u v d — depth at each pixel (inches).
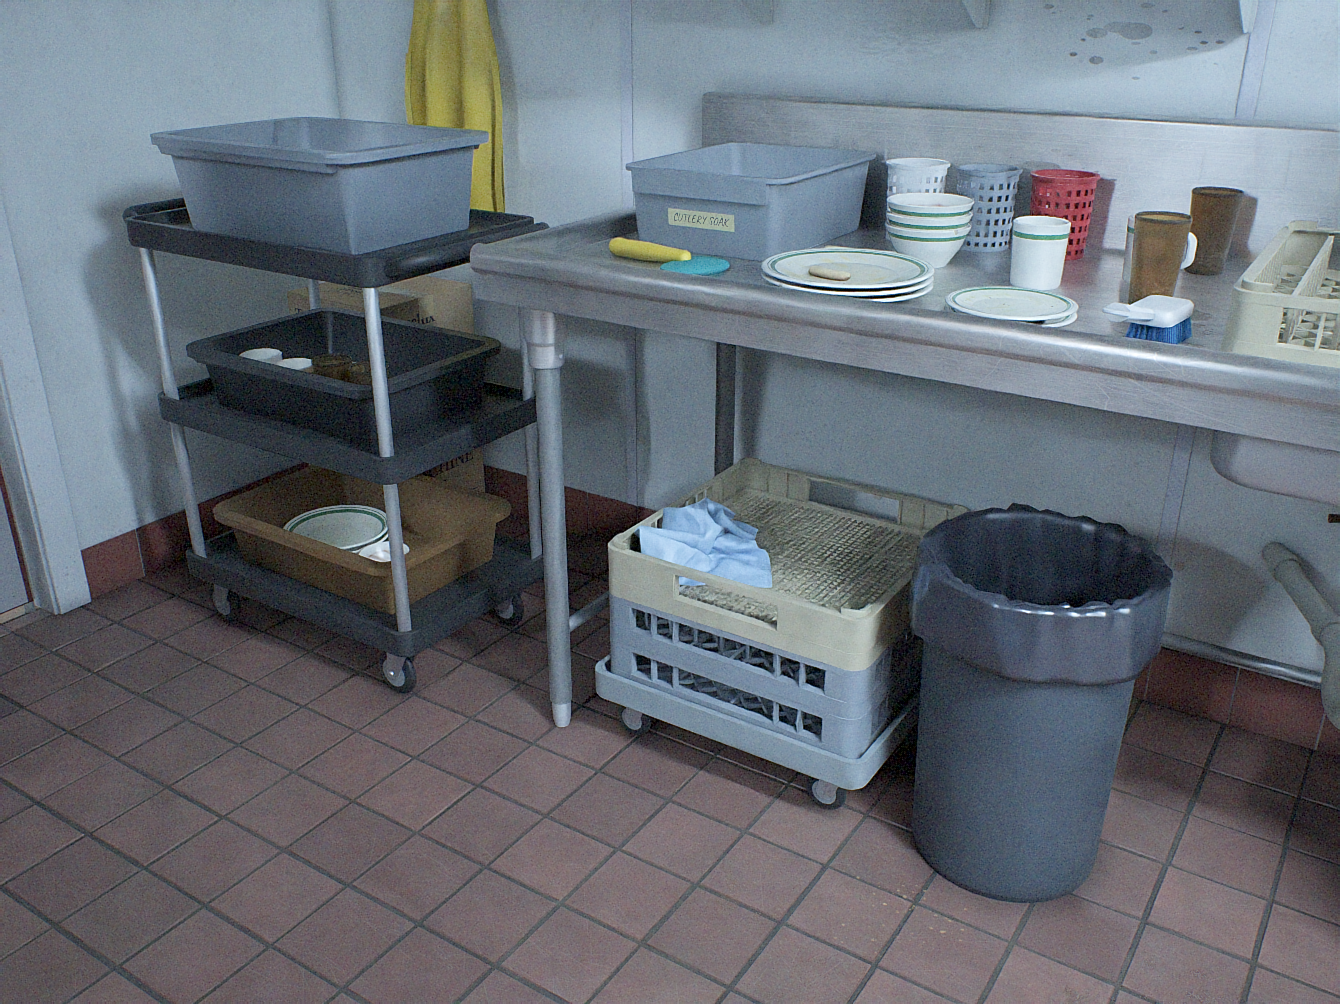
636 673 84.16
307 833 78.62
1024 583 75.89
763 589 75.65
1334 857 76.11
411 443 87.57
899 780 83.54
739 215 77.75
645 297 69.66
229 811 80.69
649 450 112.03
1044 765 67.85
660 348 107.33
